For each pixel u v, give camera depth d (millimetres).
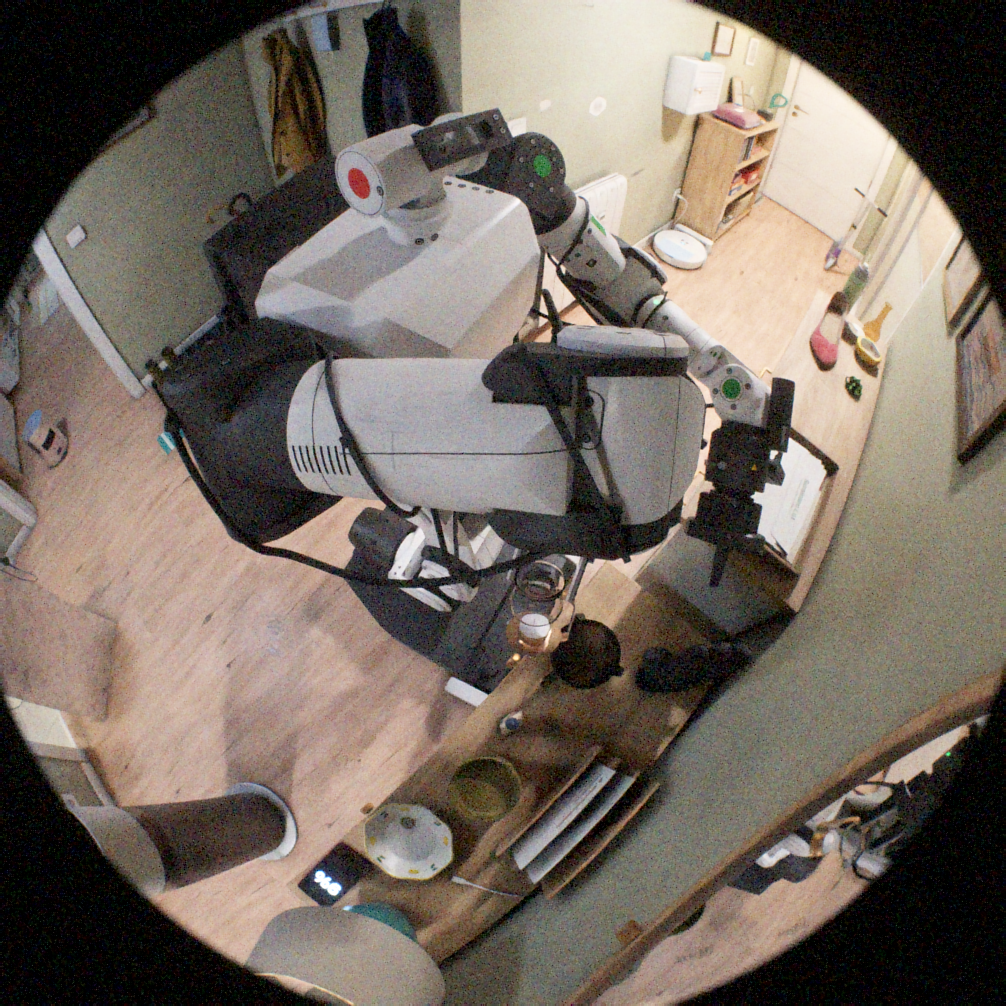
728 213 2692
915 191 1451
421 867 623
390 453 258
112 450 1912
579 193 1572
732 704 657
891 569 435
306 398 272
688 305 2315
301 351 309
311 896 579
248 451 289
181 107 1128
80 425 1993
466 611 1467
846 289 902
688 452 285
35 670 974
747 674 693
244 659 1530
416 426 251
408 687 1520
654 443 260
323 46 913
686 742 708
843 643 451
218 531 1741
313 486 297
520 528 271
